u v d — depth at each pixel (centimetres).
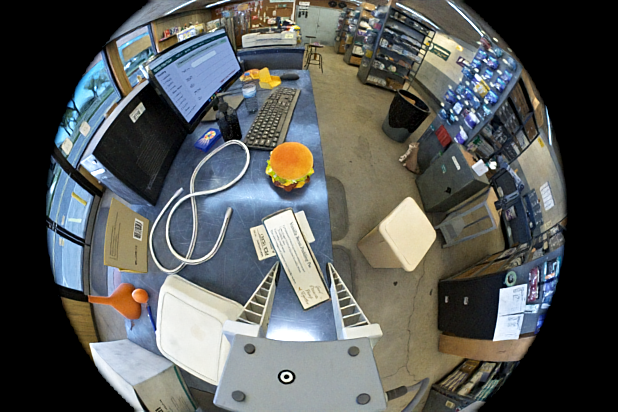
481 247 153.0
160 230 34.2
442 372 78.1
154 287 27.8
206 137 45.6
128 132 19.5
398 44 178.5
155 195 35.9
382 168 179.3
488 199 79.9
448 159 116.8
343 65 331.3
